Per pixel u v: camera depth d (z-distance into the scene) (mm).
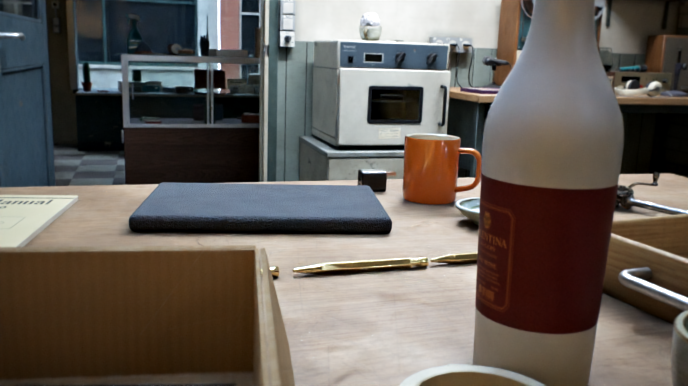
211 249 412
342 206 829
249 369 431
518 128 384
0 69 2034
